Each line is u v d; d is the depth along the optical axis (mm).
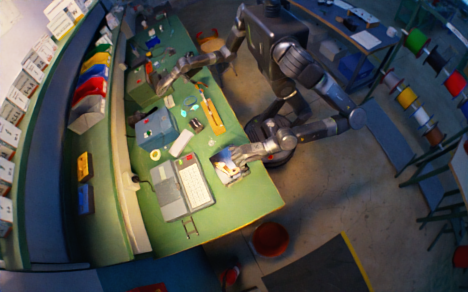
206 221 781
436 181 1124
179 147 930
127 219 666
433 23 2299
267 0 506
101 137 520
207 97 1096
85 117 506
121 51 1390
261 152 650
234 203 803
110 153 494
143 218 816
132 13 2062
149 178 912
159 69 1311
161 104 1133
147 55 1414
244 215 773
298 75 542
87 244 357
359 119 589
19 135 185
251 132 1619
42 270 160
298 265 1274
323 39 2141
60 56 333
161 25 1680
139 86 978
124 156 881
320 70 513
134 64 1277
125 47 1629
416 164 1429
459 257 639
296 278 1221
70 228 360
